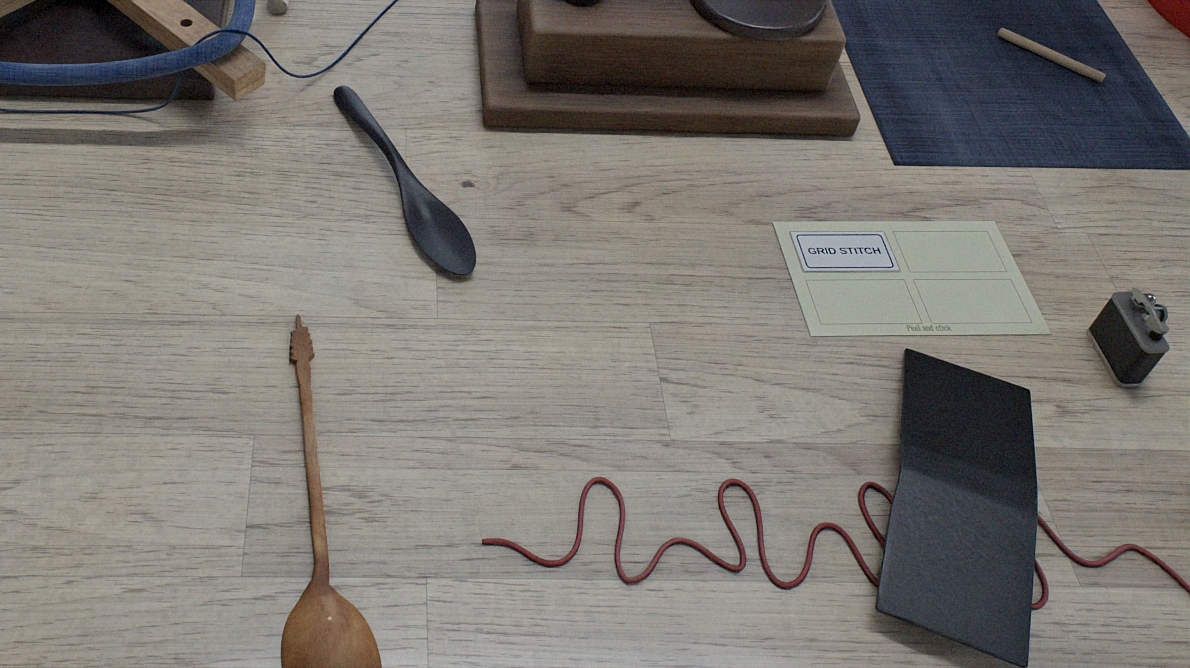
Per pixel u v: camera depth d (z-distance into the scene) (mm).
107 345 760
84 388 738
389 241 830
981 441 725
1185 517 717
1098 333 794
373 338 774
